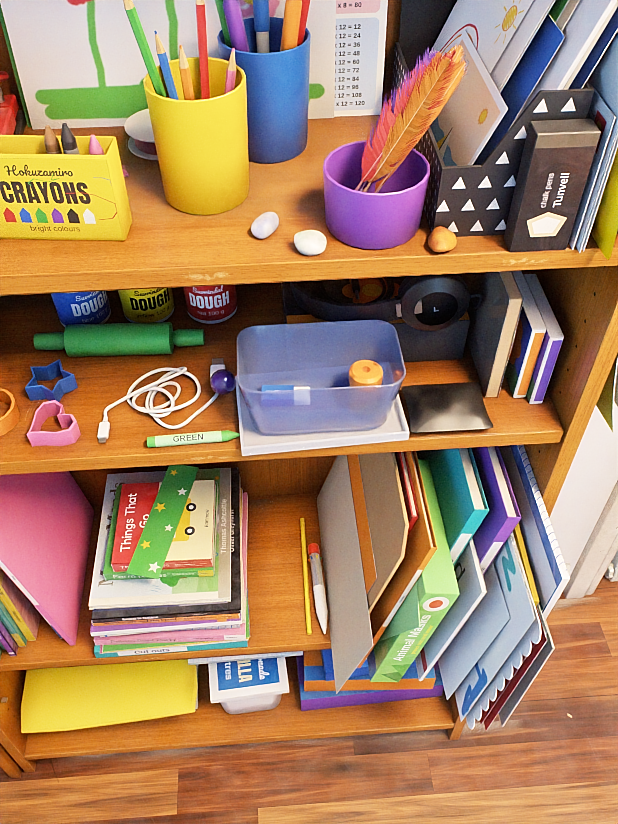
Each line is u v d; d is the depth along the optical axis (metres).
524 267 0.614
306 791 1.356
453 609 0.953
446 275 0.739
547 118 0.547
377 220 0.582
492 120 0.573
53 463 0.753
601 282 0.672
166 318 0.890
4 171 0.572
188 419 0.781
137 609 1.022
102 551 1.073
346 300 0.825
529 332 0.742
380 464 0.990
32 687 1.314
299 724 1.362
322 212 0.642
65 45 0.693
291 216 0.638
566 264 0.615
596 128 0.533
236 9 0.605
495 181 0.582
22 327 0.885
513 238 0.592
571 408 0.754
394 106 0.570
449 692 1.025
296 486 1.255
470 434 0.770
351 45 0.714
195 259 0.598
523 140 0.558
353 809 1.335
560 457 0.797
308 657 1.348
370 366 0.756
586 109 0.544
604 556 1.491
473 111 0.605
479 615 0.942
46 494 1.073
